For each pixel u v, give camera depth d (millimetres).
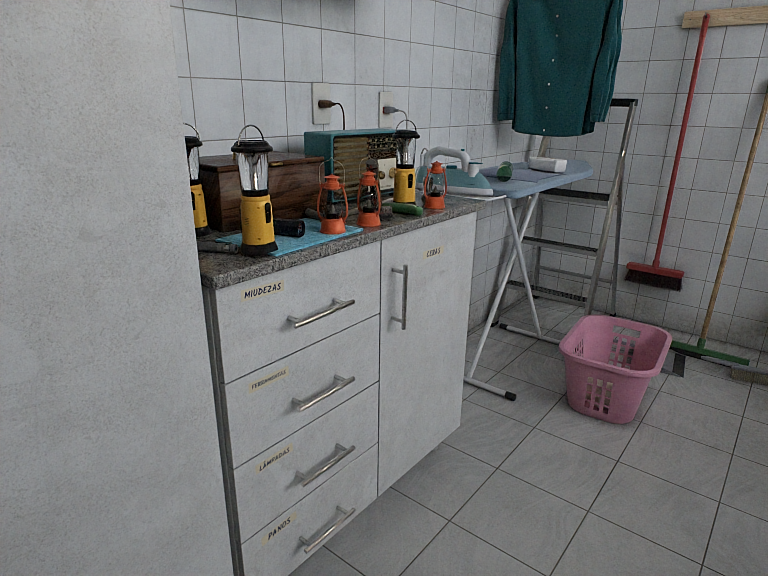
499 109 2403
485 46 2265
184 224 809
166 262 800
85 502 785
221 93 1335
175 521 926
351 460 1318
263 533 1118
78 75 650
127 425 810
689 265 2692
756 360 2491
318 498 1245
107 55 670
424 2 1880
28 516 724
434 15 1941
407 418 1494
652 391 2213
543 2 2169
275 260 945
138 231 754
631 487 1660
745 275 2549
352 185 1460
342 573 1346
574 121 2195
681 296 2754
